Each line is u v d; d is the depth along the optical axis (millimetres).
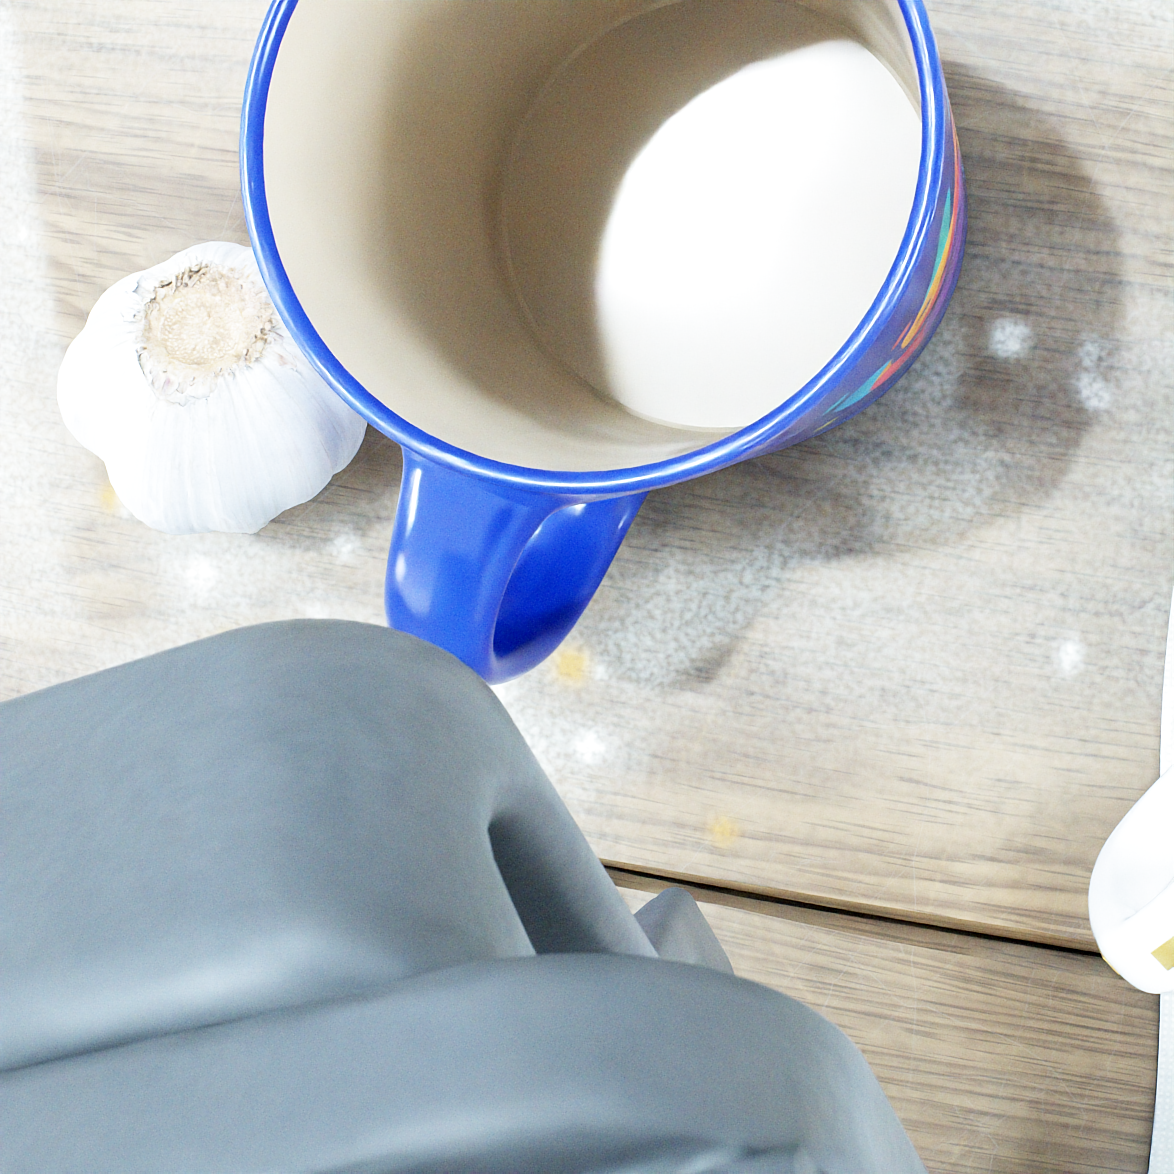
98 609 291
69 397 248
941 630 279
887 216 270
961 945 282
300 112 194
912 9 177
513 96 265
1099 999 279
